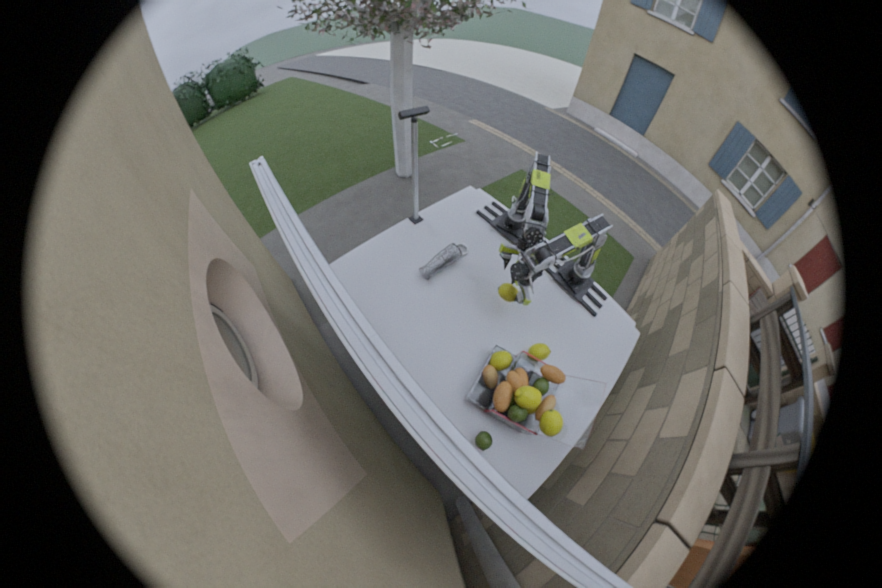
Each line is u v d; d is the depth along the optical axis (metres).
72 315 0.067
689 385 0.571
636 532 0.305
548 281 1.110
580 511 0.554
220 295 0.642
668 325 1.026
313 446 0.468
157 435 0.124
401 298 1.036
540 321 1.004
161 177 0.344
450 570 0.413
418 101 4.235
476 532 0.715
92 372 0.076
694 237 1.329
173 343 0.233
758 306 1.058
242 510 0.162
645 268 2.239
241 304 0.728
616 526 0.377
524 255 0.772
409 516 0.582
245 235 1.092
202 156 0.784
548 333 0.977
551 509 0.679
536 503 0.791
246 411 0.327
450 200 1.361
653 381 0.822
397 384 0.289
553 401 0.674
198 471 0.148
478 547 0.602
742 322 0.522
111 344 0.114
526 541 0.182
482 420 0.802
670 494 0.317
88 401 0.059
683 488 0.294
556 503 0.693
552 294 1.075
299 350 0.927
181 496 0.103
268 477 0.255
